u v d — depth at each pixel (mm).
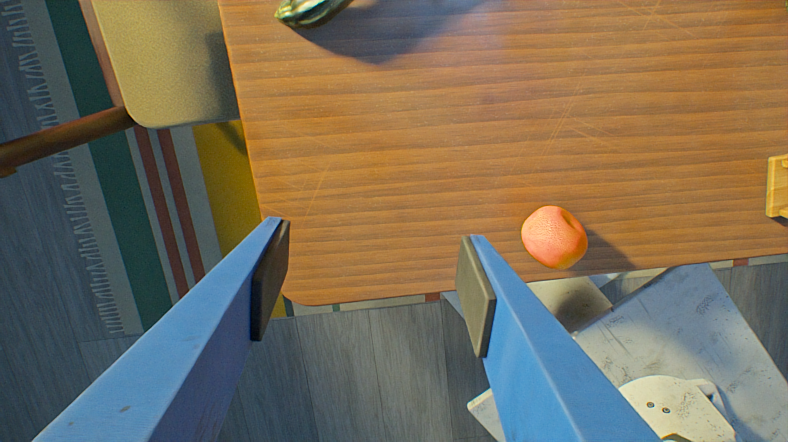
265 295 100
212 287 86
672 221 564
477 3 488
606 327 667
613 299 1441
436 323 1445
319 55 497
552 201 552
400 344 1462
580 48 504
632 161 541
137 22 745
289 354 1460
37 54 1186
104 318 1403
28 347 1424
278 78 503
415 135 525
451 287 580
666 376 692
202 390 70
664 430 626
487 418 706
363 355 1469
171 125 795
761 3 497
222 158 1275
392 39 495
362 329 1443
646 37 503
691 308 663
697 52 509
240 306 88
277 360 1464
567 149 535
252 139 520
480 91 513
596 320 668
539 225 510
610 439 59
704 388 691
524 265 575
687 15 498
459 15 491
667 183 550
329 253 562
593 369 74
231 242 1344
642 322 667
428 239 561
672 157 542
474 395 1525
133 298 1384
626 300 660
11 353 1428
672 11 496
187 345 69
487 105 518
